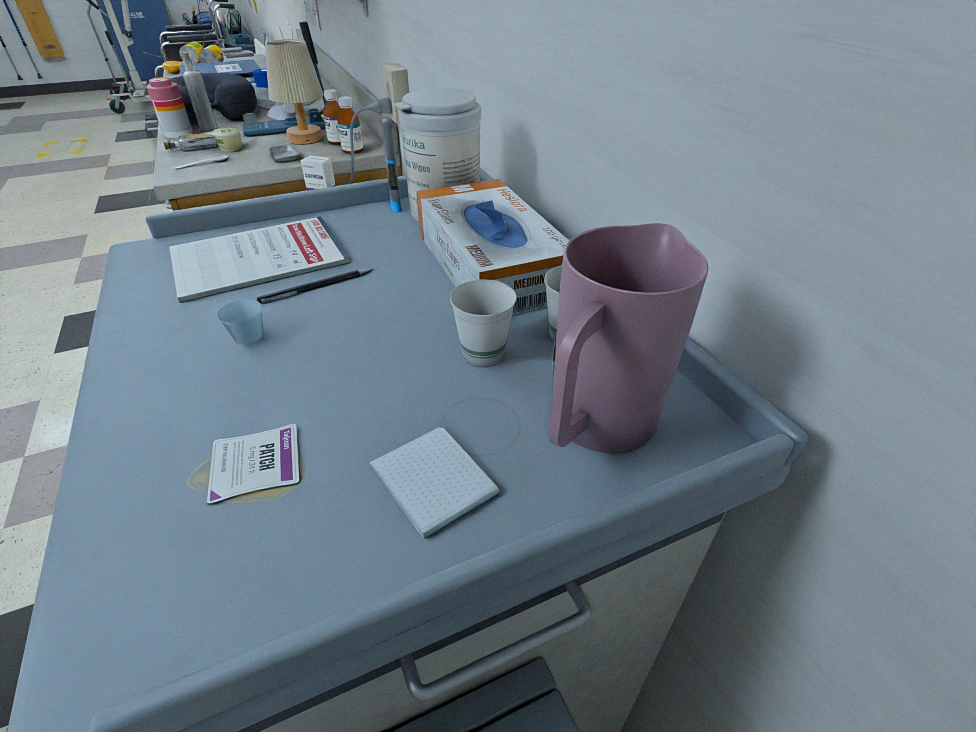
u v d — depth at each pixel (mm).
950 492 385
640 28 544
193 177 1338
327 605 358
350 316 622
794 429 441
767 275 481
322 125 1642
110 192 3562
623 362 391
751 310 508
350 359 560
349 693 428
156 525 406
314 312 628
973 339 348
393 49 1310
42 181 3710
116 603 359
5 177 3766
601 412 429
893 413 409
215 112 1796
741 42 444
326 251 728
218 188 1354
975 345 347
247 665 300
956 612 404
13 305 2510
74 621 350
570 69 671
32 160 4035
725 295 533
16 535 1570
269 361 557
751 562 601
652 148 573
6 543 1550
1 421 1928
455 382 533
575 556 384
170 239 771
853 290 412
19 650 1322
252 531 402
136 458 456
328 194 837
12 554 1523
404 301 647
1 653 1317
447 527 405
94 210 3339
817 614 531
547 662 581
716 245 527
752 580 607
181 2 5596
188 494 428
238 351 570
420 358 562
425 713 521
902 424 404
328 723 444
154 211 3331
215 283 662
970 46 311
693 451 464
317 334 594
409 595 331
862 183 386
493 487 424
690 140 522
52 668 328
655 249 439
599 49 610
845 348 431
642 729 1000
